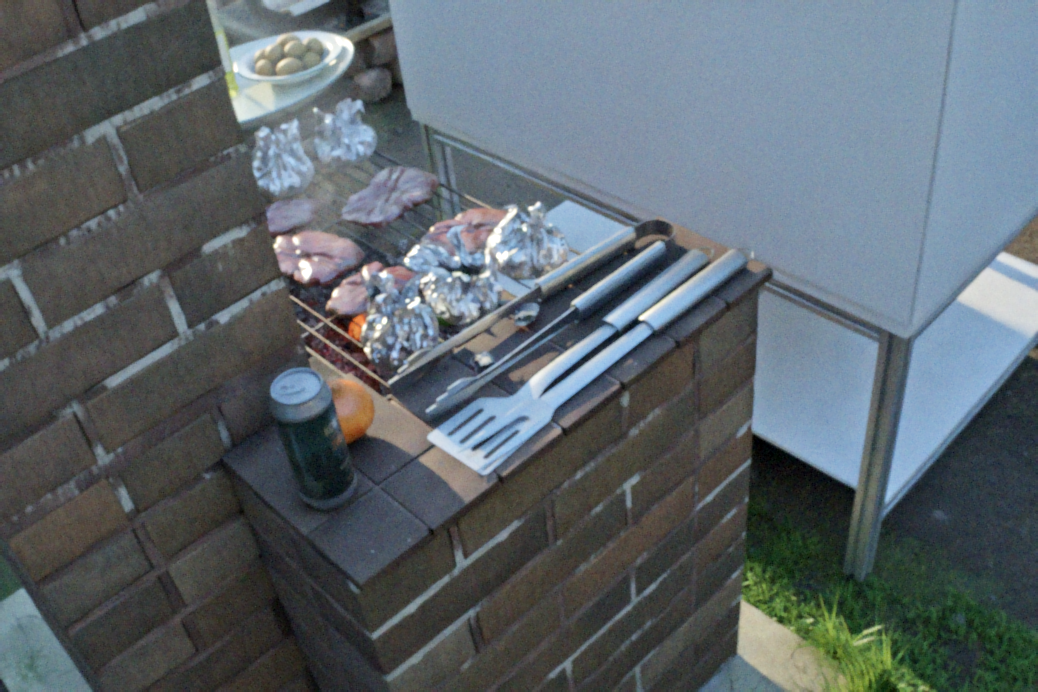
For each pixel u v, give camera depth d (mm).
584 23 1920
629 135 1993
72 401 1123
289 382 1141
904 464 2167
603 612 1582
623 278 1449
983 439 2506
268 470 1275
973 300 2533
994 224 1842
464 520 1235
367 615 1183
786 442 2248
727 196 1892
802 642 2074
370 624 1193
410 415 1328
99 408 1150
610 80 1951
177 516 1293
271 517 1257
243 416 1303
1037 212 2059
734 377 1553
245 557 1406
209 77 1078
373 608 1185
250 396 1297
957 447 2497
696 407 1514
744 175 1835
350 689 1452
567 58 2003
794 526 2373
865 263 1739
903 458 2179
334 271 1651
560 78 2047
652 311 1398
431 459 1264
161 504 1269
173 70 1045
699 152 1884
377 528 1191
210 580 1379
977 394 2294
